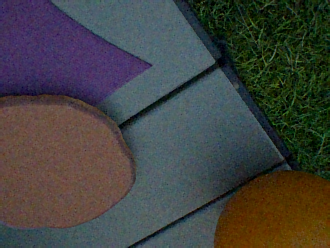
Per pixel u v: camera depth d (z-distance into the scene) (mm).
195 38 231
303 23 983
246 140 266
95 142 245
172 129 258
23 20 219
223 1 951
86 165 252
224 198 289
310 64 1044
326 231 225
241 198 249
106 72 236
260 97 1079
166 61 237
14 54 228
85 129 240
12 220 269
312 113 1113
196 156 269
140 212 289
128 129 256
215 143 266
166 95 254
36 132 238
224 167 275
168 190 281
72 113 234
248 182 264
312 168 1175
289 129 1125
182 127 258
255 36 999
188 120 256
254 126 261
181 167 273
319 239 223
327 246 224
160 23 226
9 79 235
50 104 230
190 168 274
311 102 1096
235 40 1000
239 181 282
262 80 1056
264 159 274
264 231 229
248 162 274
